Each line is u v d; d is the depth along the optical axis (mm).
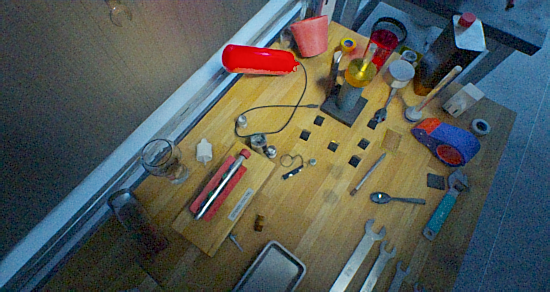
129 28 505
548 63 1958
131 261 586
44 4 374
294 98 768
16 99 410
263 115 743
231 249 600
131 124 650
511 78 1895
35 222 569
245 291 565
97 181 690
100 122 568
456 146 629
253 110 749
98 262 583
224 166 613
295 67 814
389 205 647
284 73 767
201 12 641
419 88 760
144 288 551
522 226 1475
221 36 760
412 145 714
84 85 492
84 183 687
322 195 654
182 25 613
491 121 750
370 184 668
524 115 1770
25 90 414
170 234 610
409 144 715
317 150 703
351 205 645
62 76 449
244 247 602
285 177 664
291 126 731
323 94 776
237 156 674
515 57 1976
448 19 965
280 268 585
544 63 1958
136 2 488
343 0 1585
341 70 813
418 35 1748
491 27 905
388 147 709
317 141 714
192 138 710
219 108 749
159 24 557
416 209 645
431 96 643
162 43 592
